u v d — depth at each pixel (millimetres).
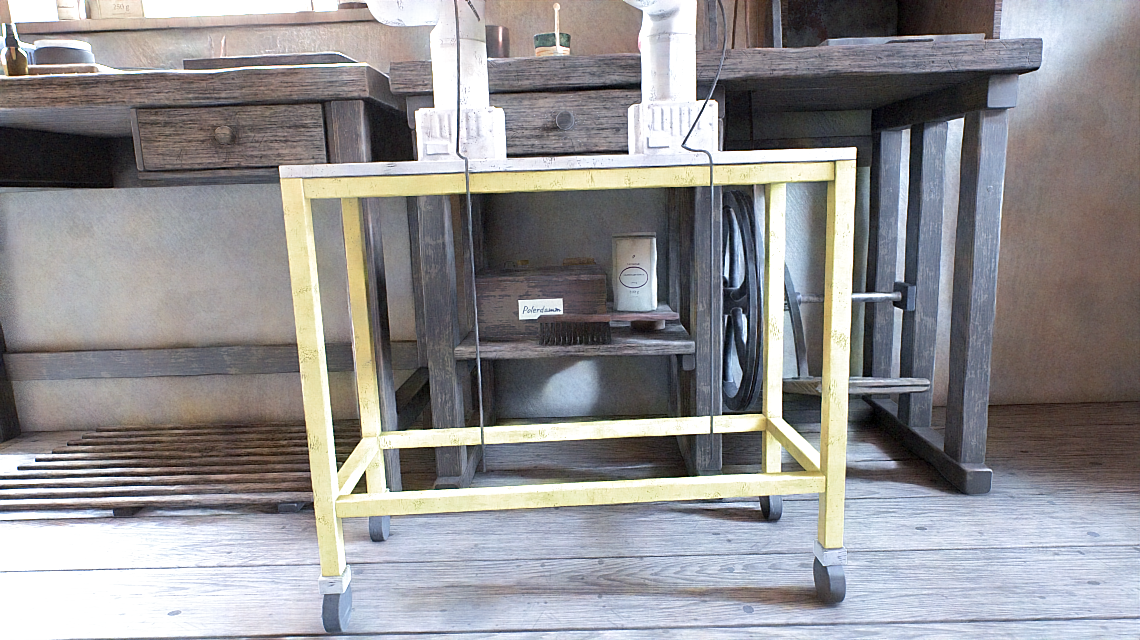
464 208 1868
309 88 1314
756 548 1277
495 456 1772
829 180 987
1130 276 1973
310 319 982
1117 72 1880
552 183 968
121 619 1122
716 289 1424
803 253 1975
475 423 1852
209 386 2067
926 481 1538
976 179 1381
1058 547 1251
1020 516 1364
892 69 1293
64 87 1320
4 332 2047
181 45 1902
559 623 1073
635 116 1056
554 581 1190
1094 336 2004
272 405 2074
